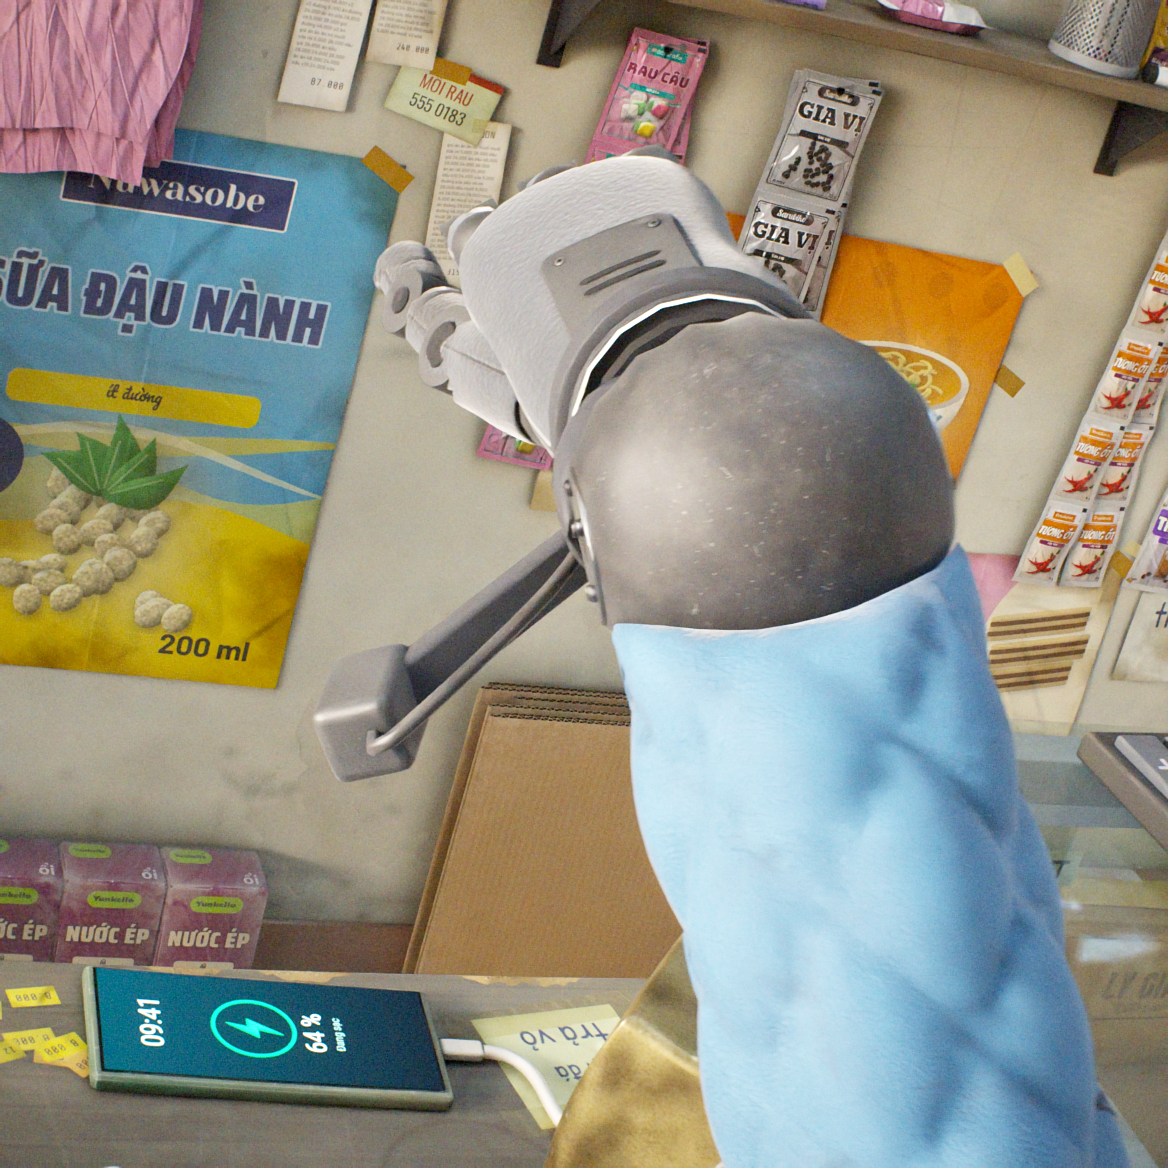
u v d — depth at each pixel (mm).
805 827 366
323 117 1751
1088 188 1998
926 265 1984
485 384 539
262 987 972
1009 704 2276
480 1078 972
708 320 467
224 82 1711
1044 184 1982
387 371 1880
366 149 1775
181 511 1885
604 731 2054
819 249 1926
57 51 1608
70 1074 901
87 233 1736
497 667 2064
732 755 374
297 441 1885
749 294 468
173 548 1900
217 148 1735
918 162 1932
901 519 389
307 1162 893
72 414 1809
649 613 394
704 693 380
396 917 2176
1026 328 2054
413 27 1730
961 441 2091
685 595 388
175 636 1943
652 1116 811
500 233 548
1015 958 366
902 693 375
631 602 396
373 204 1799
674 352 401
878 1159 351
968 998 359
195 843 2061
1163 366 2114
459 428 1928
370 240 1814
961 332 2031
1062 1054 361
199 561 1913
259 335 1826
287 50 1714
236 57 1704
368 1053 951
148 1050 913
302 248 1800
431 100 1766
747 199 1901
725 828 376
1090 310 2066
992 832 375
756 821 370
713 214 536
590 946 2179
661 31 1800
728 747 375
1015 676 2259
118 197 1730
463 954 2138
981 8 1875
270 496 1903
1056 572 2196
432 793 2114
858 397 389
